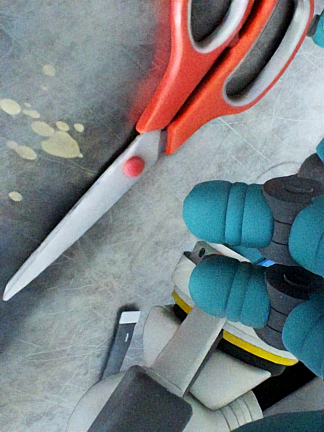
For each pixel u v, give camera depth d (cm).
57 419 33.3
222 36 23.2
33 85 21.8
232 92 26.2
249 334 18.2
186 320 17.0
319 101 29.1
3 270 25.8
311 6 24.2
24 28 20.5
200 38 24.0
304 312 10.3
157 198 27.6
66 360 30.9
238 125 27.5
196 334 16.5
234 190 10.8
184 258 20.6
